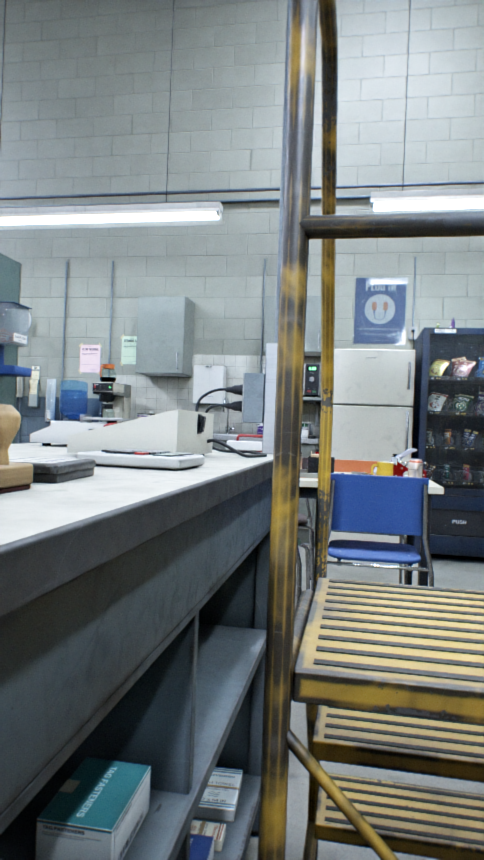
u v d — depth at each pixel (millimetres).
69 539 342
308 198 545
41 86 6249
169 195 5994
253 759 1456
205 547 786
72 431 1368
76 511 397
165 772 795
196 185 5944
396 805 1184
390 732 955
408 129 5580
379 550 2766
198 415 1109
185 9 5972
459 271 5493
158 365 5660
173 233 5985
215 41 5915
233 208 5876
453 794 1228
